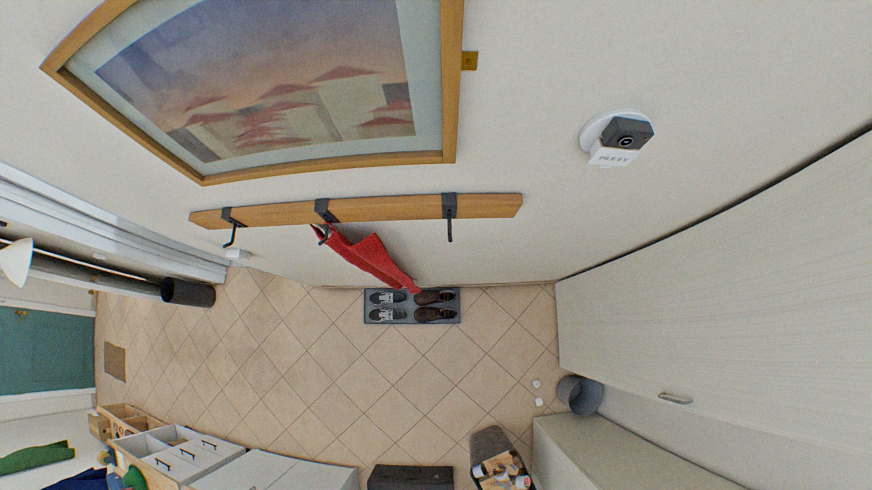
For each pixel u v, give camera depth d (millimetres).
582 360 1434
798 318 299
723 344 526
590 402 1569
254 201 510
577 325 1531
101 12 72
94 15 70
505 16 186
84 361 1485
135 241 1077
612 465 894
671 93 242
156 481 768
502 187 507
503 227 734
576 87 261
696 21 144
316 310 1920
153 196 420
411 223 687
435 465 1625
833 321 209
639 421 1134
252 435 1633
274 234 730
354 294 1954
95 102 145
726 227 542
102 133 206
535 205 591
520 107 300
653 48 190
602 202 571
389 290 1959
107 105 163
